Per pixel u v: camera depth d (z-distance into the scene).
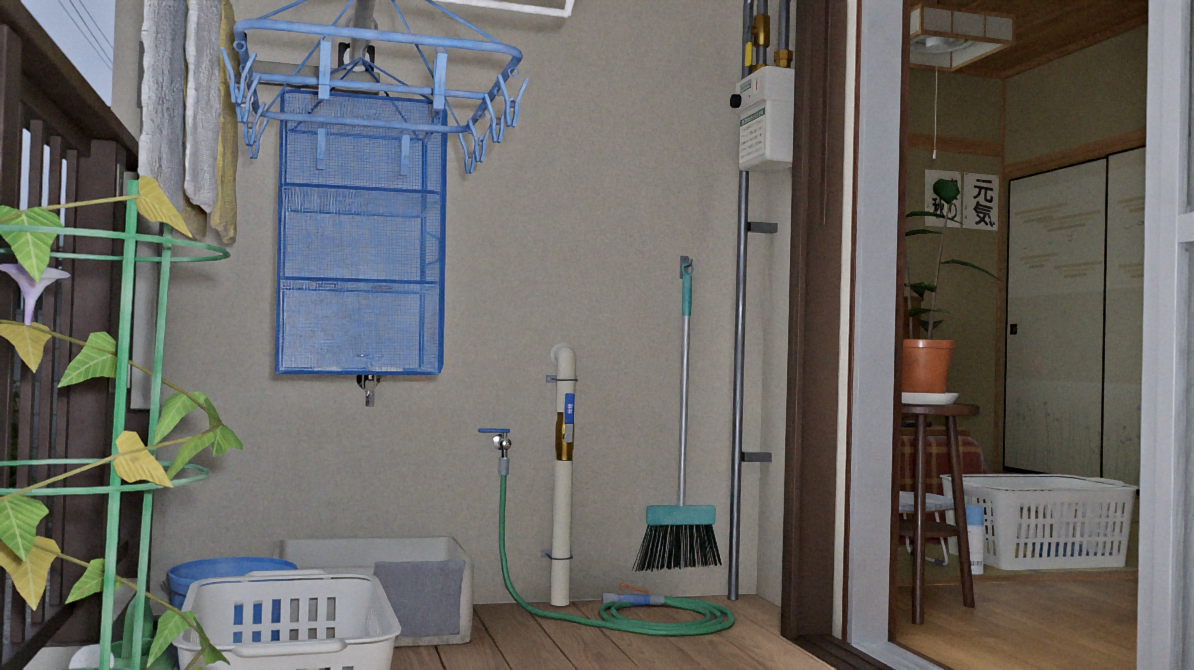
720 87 2.763
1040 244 5.991
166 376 2.388
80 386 1.786
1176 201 1.469
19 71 1.206
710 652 2.201
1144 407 1.591
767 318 2.763
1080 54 5.671
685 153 2.734
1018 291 6.164
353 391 2.500
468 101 2.582
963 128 6.210
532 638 2.271
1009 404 6.210
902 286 2.360
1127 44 5.343
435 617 2.180
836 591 2.357
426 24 2.556
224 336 2.423
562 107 2.646
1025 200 6.131
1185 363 1.531
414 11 2.549
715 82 2.759
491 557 2.584
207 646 0.847
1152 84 1.597
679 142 2.730
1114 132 5.410
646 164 2.705
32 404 1.496
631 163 2.694
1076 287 5.697
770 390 2.730
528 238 2.619
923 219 6.130
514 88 2.613
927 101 6.146
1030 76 6.064
